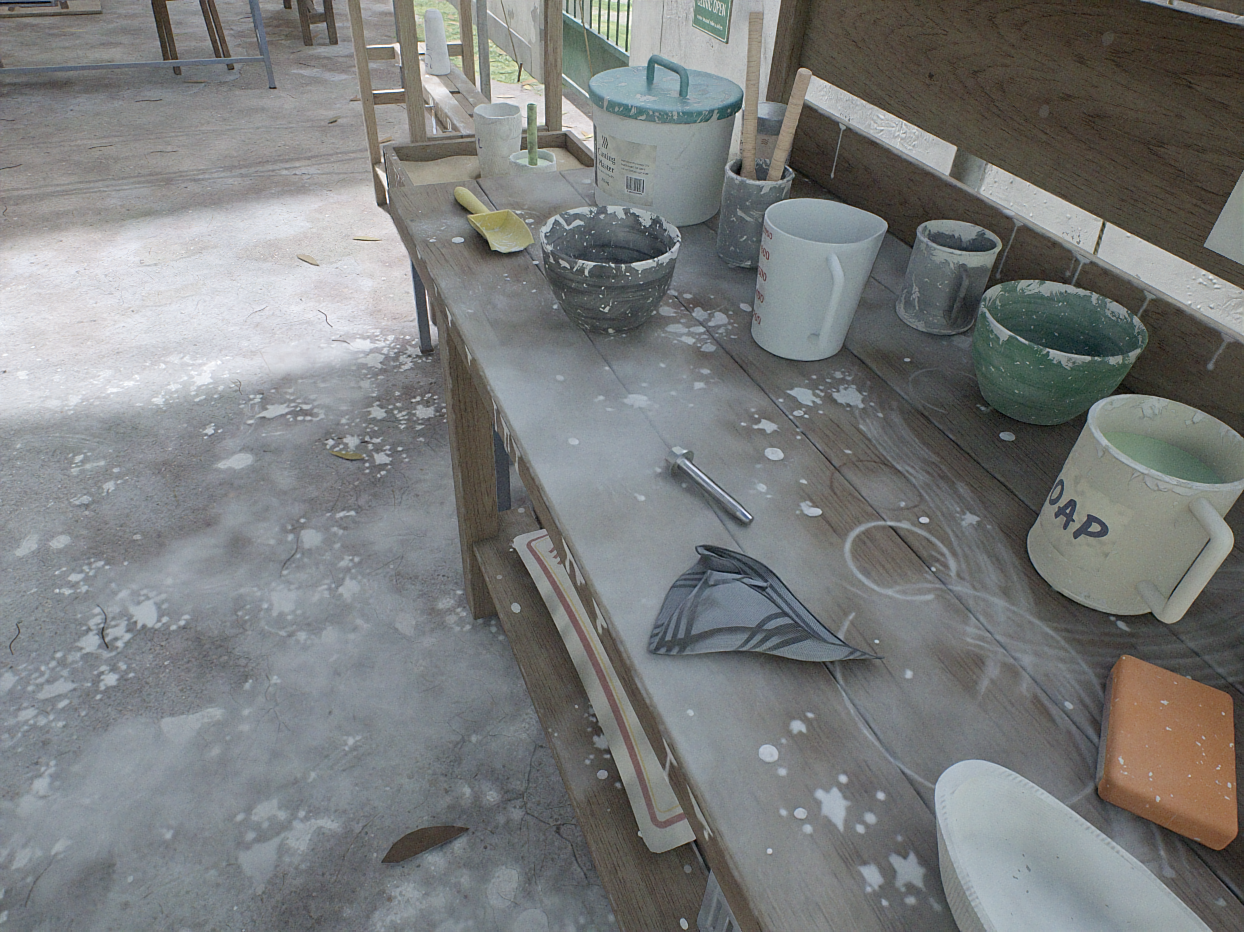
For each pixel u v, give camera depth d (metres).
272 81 4.252
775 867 0.460
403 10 1.989
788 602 0.608
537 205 1.155
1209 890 0.462
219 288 2.645
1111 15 0.791
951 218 1.032
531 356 0.852
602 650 1.238
